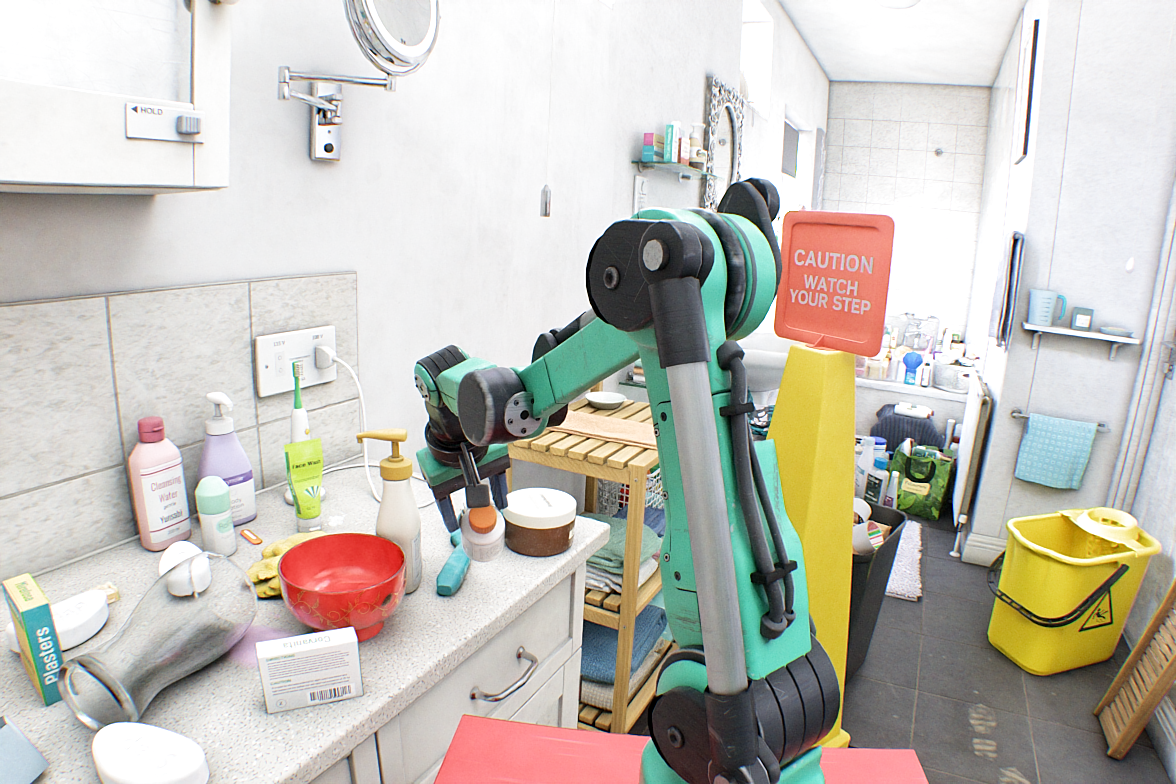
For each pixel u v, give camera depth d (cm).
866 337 117.5
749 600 27.3
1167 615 152.1
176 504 75.3
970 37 324.6
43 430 64.6
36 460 64.3
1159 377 210.2
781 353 240.0
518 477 160.7
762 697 26.8
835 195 484.7
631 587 135.5
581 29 153.0
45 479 65.4
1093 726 161.1
